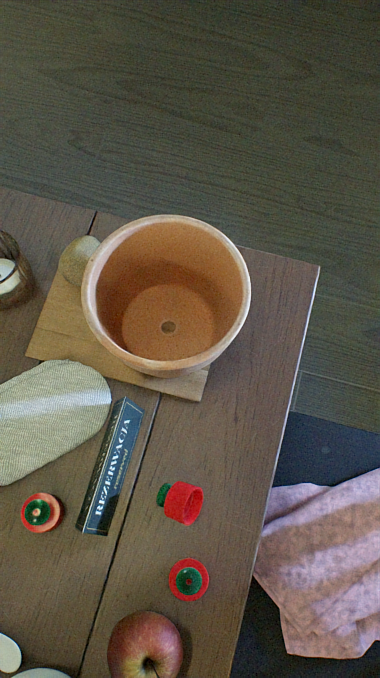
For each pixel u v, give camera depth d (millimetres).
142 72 1609
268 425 558
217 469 543
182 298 584
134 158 1520
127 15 1673
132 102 1577
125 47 1636
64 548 519
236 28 1666
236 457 547
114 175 1503
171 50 1636
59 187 1488
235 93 1593
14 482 536
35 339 576
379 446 842
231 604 507
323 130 1561
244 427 556
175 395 563
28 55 1620
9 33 1643
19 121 1550
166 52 1633
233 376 572
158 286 585
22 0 1682
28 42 1634
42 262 607
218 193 1492
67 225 621
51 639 496
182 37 1651
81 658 492
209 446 550
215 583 512
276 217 1474
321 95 1597
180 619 502
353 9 1697
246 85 1603
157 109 1571
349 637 728
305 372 1346
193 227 499
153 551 519
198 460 546
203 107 1576
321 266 1433
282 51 1643
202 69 1617
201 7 1688
